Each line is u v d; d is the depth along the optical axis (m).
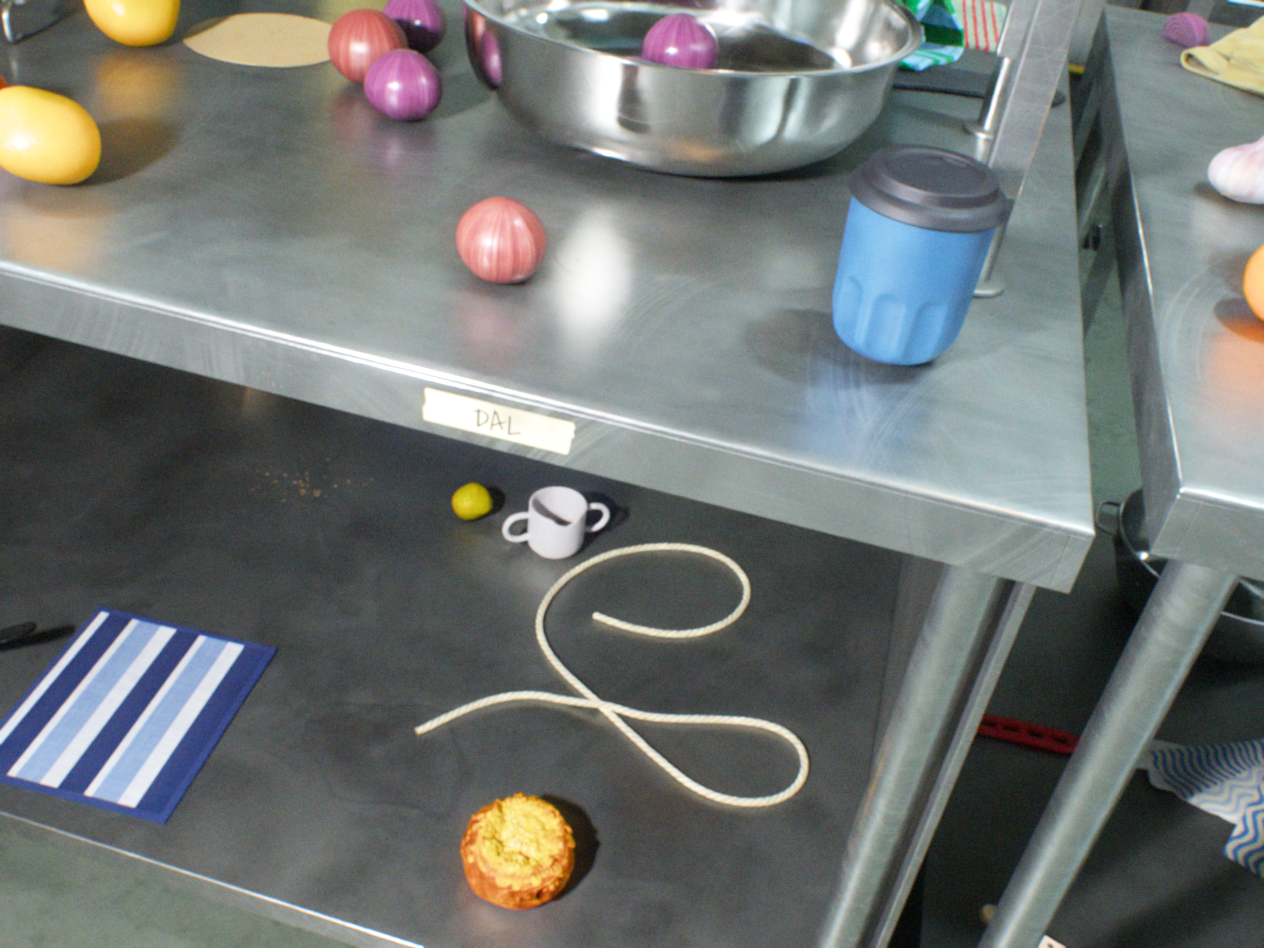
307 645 1.413
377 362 0.733
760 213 0.958
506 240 0.786
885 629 1.540
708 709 1.399
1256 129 1.128
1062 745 1.399
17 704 1.294
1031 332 0.847
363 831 1.218
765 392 0.747
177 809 1.216
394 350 0.740
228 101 1.025
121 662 1.356
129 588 1.456
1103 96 1.262
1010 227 0.988
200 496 1.606
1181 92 1.195
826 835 1.275
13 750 1.246
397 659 1.410
